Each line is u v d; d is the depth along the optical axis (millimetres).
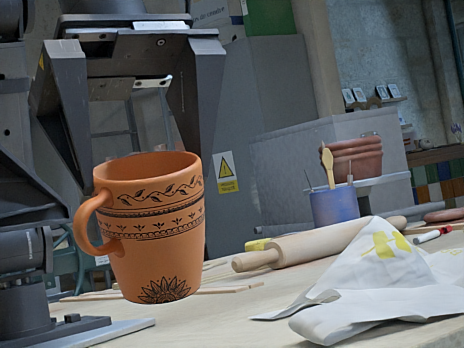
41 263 1097
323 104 4801
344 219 1757
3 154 579
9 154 580
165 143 5792
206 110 710
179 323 1112
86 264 2964
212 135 713
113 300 1523
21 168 589
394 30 8618
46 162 5741
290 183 3458
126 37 696
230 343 907
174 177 661
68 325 1118
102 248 664
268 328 956
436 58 8884
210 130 712
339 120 3166
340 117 3169
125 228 668
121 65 722
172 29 711
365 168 1925
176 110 745
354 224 1652
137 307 1360
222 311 1150
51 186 5731
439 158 5403
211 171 4912
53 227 5776
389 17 8593
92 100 742
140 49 712
